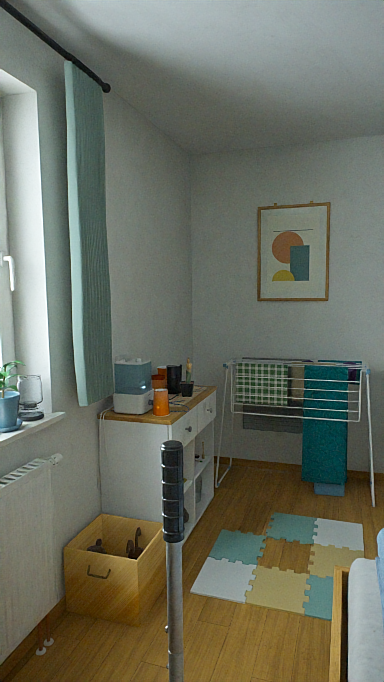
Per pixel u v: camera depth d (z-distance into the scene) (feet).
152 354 9.794
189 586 7.331
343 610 5.442
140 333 9.199
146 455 7.470
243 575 7.541
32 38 5.898
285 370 10.308
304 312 11.356
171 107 8.704
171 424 7.259
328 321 11.205
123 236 8.407
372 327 10.913
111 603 6.545
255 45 6.512
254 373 10.530
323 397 10.053
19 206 6.268
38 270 6.289
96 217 6.643
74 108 6.047
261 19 5.883
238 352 11.982
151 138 9.481
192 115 9.119
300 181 11.043
